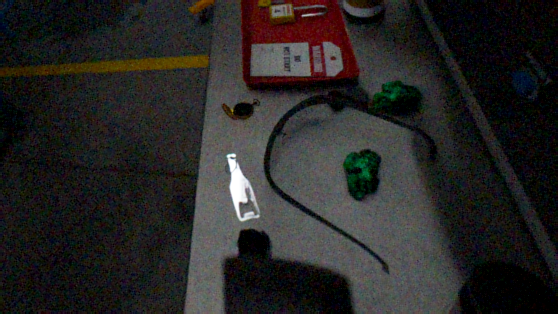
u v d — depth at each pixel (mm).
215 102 628
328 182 473
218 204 503
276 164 514
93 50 2268
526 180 358
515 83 335
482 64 413
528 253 362
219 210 497
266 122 566
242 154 543
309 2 717
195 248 473
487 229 386
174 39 2071
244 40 686
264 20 725
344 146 499
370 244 412
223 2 816
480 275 257
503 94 378
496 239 378
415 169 449
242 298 140
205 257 461
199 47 1952
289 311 133
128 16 2400
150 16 2313
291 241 441
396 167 458
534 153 338
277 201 479
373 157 458
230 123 588
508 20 350
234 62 678
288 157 515
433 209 414
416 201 425
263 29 708
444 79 516
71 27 2552
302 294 137
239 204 493
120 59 2113
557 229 320
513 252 366
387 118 457
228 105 614
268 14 733
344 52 603
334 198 458
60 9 2793
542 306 236
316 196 467
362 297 382
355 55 596
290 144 528
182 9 2247
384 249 404
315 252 425
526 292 243
